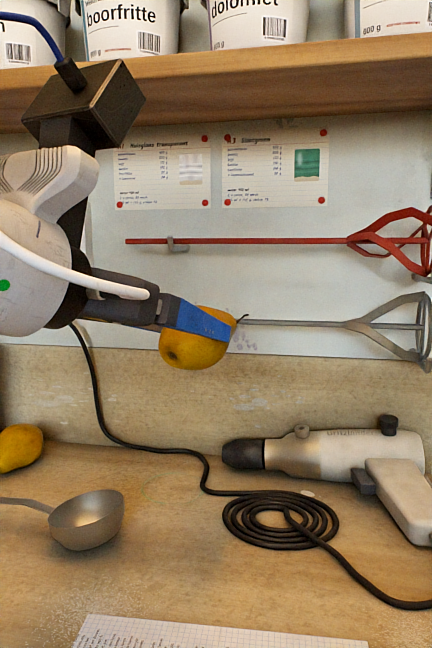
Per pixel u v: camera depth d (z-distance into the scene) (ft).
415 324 2.048
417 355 2.055
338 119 2.181
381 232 2.215
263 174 2.276
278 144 2.242
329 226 2.258
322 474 2.147
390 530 1.835
